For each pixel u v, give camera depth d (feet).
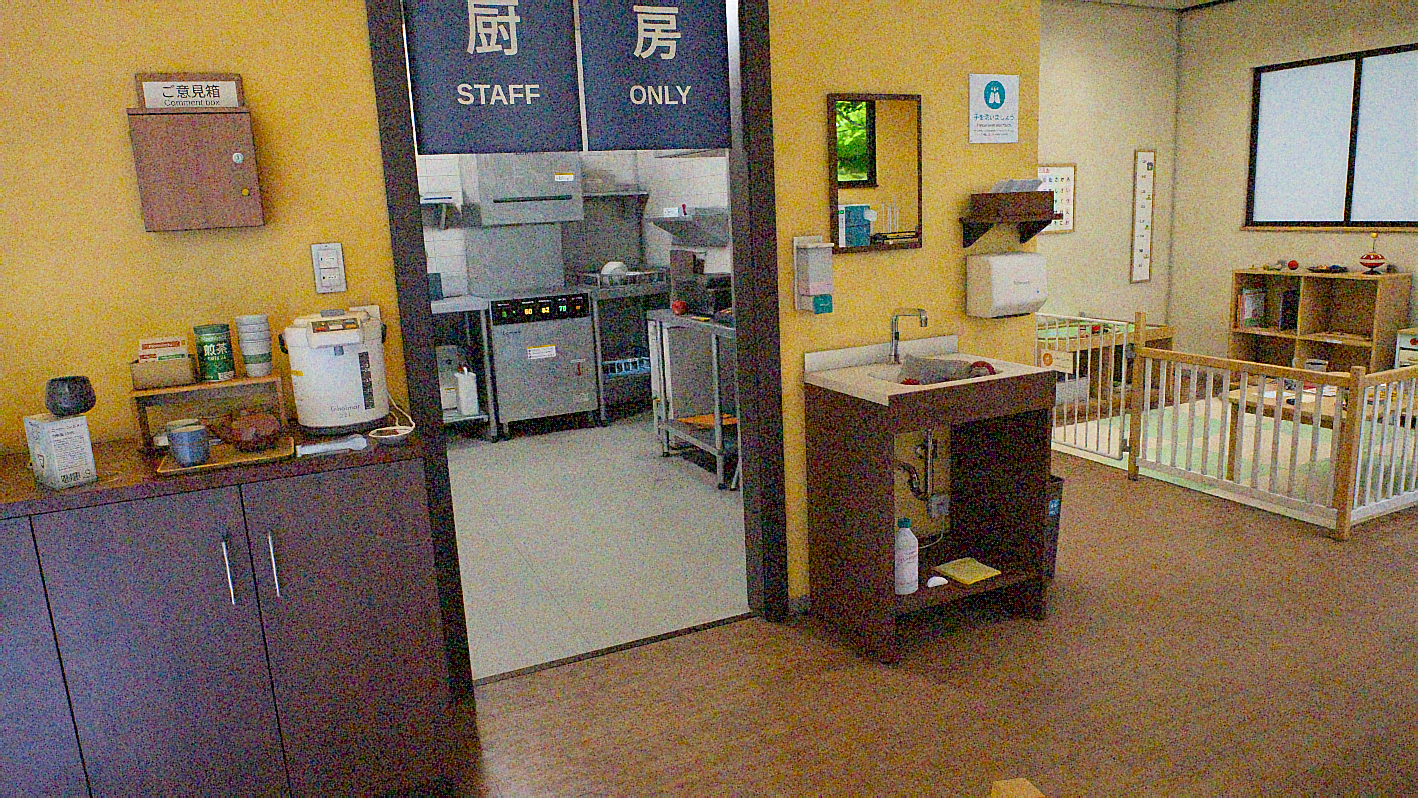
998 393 8.678
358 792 6.611
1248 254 19.449
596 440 17.963
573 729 7.893
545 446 17.684
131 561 5.747
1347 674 8.091
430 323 7.805
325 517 6.209
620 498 14.250
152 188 6.423
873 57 9.252
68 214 6.619
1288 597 9.683
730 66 8.919
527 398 18.246
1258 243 19.211
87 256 6.713
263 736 6.264
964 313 10.275
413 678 6.649
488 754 7.573
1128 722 7.568
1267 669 8.263
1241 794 6.570
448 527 8.156
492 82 7.938
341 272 7.455
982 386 8.580
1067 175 19.456
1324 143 17.908
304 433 6.870
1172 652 8.675
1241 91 19.095
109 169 6.683
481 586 11.078
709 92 8.767
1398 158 16.716
